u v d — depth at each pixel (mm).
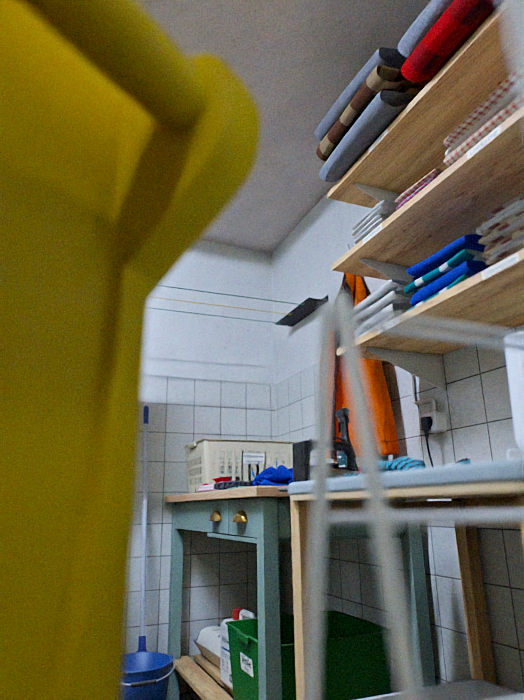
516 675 1366
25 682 405
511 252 1146
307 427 2591
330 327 473
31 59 497
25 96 485
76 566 455
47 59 514
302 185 2579
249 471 2388
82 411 489
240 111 528
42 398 454
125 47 450
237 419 2869
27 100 486
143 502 2455
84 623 435
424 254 1705
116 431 495
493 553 1473
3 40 472
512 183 1334
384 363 2044
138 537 2505
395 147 1631
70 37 434
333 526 1620
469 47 1278
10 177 458
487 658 1419
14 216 456
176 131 542
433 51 1316
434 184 1344
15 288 447
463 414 1630
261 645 1446
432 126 1543
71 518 462
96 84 569
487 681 1343
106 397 503
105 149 567
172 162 537
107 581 461
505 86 1186
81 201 526
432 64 1354
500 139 1172
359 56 1843
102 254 540
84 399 493
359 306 1717
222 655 1999
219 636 2245
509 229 1168
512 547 1416
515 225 1151
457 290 1229
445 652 1603
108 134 574
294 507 1343
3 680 390
